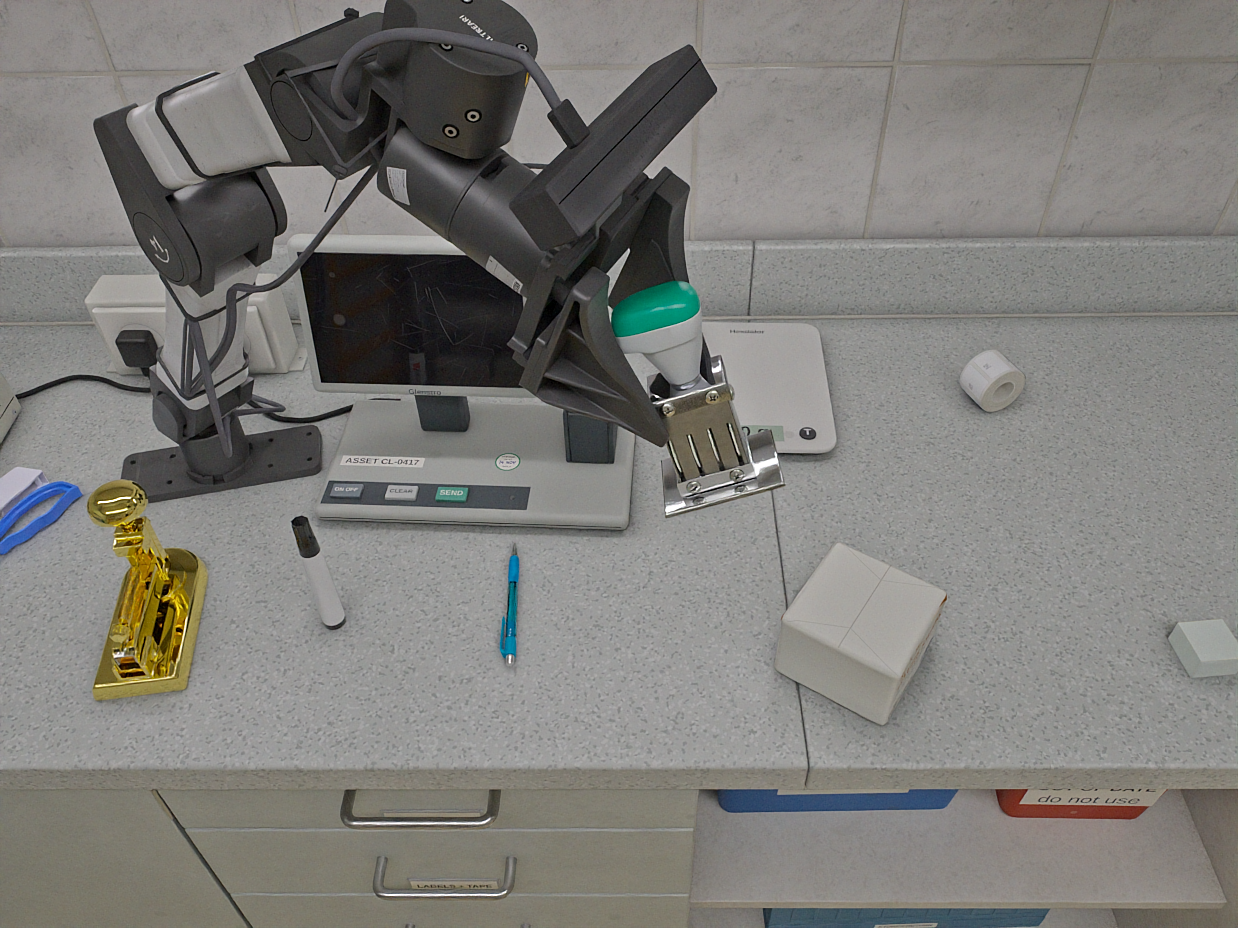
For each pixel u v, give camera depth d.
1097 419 1.084
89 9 1.000
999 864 1.224
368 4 0.993
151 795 0.920
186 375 0.847
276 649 0.886
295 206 1.151
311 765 0.805
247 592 0.932
